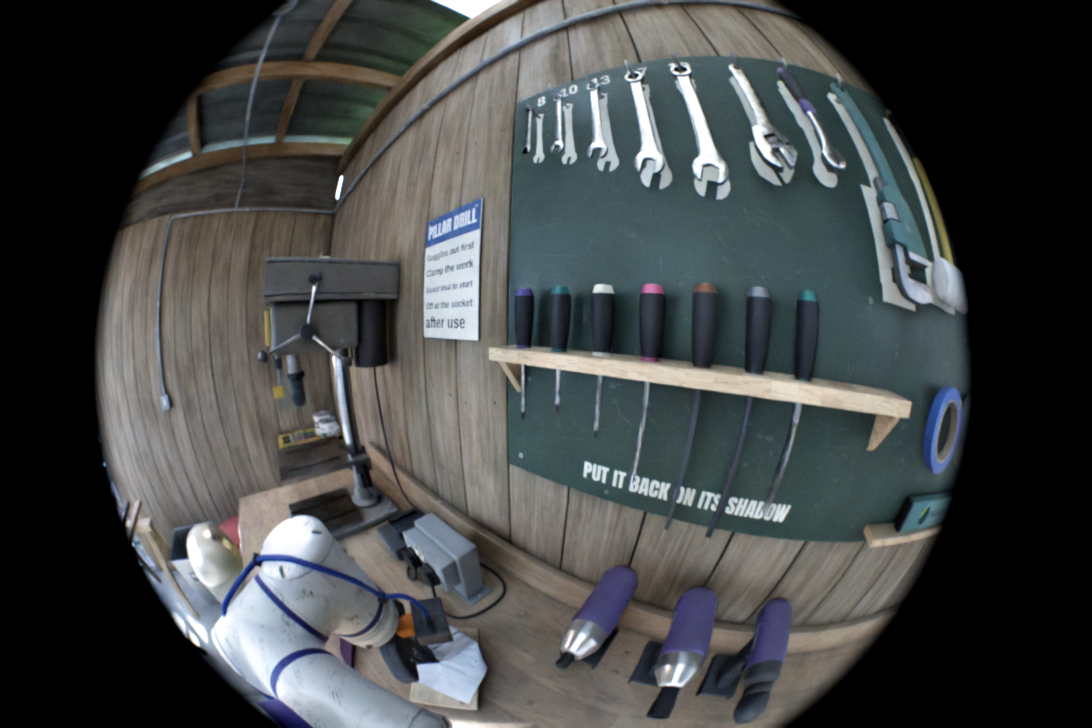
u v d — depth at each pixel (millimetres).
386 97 756
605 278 352
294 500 659
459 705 184
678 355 307
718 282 264
